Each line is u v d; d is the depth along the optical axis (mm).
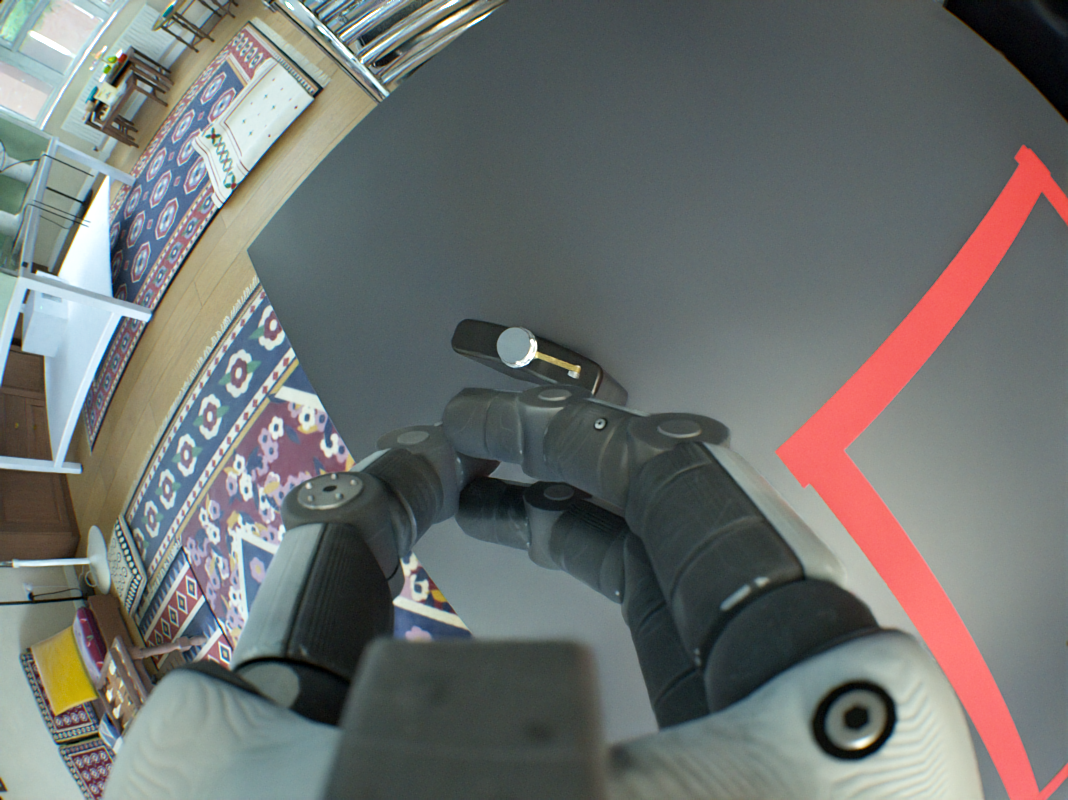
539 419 130
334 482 113
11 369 1884
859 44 323
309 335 458
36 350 1705
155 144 2117
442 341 410
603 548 124
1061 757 156
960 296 285
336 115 1522
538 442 132
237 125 1733
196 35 2224
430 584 1176
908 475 289
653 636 93
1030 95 249
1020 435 256
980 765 210
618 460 110
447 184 430
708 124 363
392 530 118
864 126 320
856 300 315
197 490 1503
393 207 446
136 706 940
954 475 276
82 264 1834
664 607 96
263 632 64
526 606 363
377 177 459
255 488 1398
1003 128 268
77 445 2014
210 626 1424
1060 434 239
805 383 322
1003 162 270
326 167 487
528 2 439
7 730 729
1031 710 201
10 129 1055
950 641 255
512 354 264
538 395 139
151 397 1692
